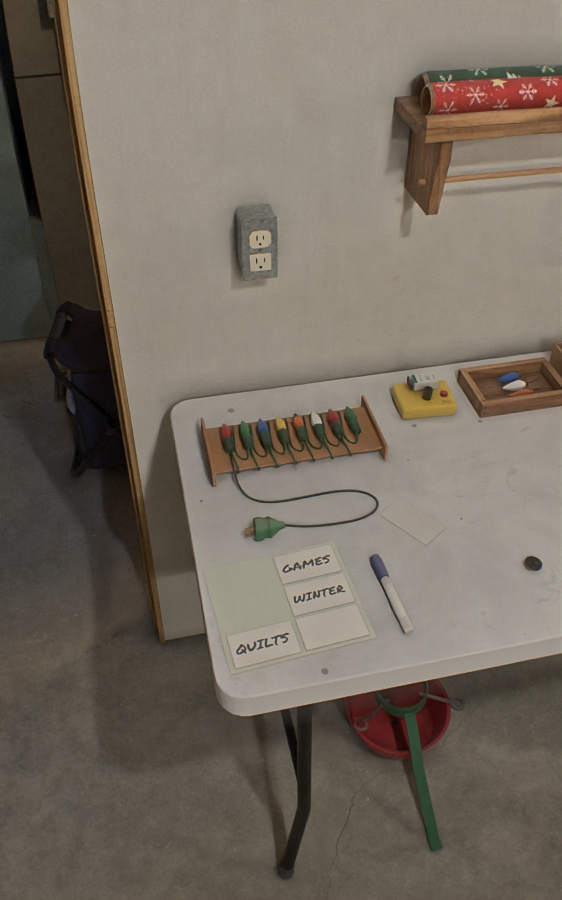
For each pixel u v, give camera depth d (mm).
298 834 1464
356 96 1206
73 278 2811
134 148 1183
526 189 1370
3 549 2164
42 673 1878
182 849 1577
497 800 1654
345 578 1155
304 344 1472
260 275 1301
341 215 1325
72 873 1535
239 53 1131
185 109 1164
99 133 1159
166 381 1457
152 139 1181
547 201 1394
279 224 1310
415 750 1631
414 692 1818
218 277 1347
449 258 1424
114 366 1462
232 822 1620
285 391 1485
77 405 2197
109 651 1925
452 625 1096
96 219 1238
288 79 1169
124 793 1664
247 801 1654
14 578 2090
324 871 1547
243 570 1165
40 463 2419
